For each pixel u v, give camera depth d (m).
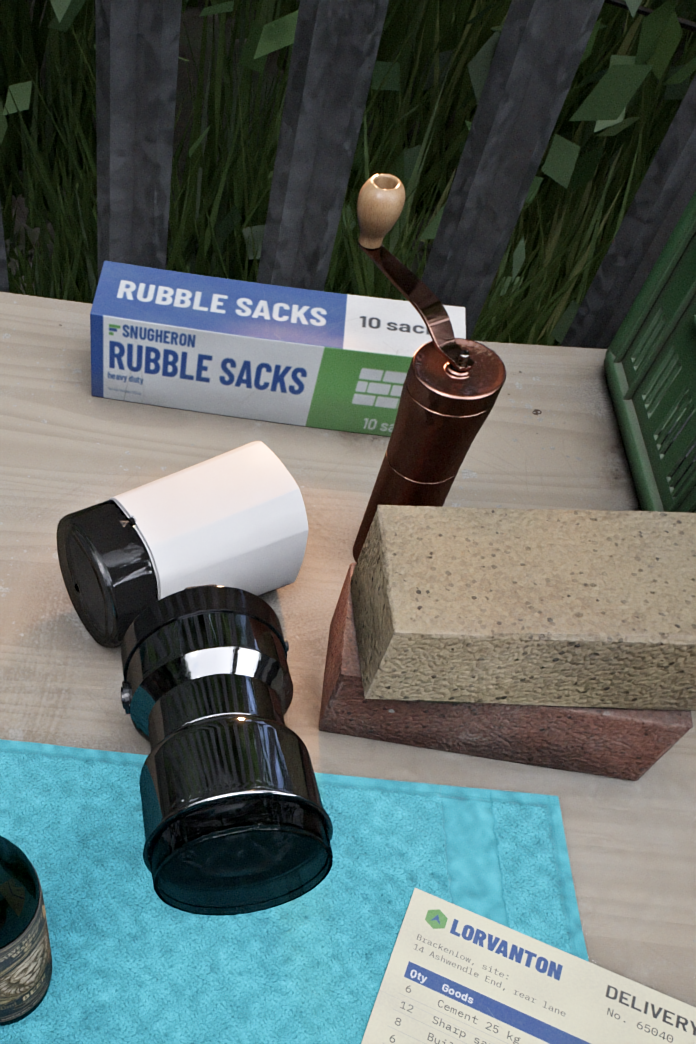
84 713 0.614
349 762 0.607
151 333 0.727
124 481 0.732
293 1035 0.504
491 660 0.517
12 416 0.762
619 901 0.566
